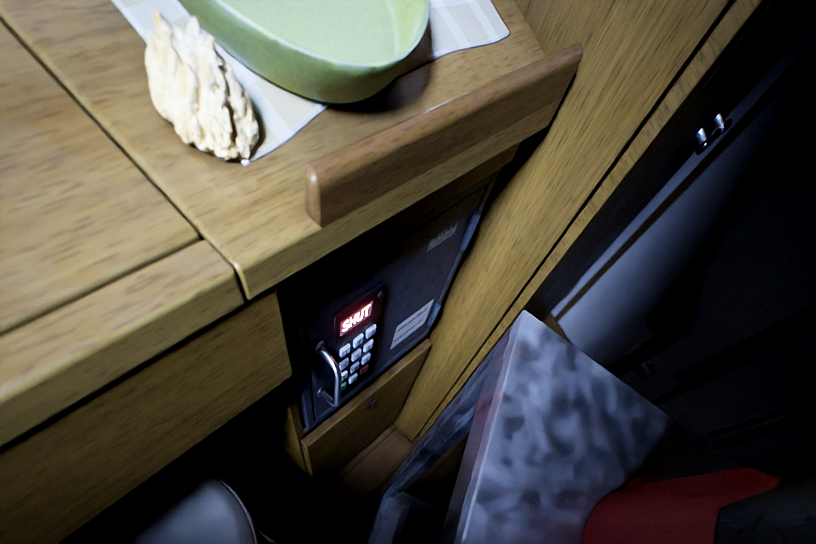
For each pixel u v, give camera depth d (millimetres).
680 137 368
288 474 862
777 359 882
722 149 693
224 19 142
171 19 154
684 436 312
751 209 727
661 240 859
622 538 220
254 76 168
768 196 700
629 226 880
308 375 342
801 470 158
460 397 351
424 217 284
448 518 253
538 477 235
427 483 1024
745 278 810
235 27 144
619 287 996
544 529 234
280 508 849
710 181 736
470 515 210
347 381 427
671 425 305
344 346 343
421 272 363
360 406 545
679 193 777
